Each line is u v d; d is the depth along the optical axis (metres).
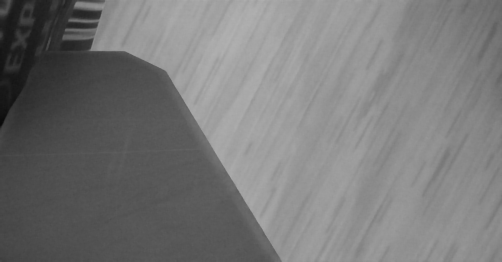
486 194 0.139
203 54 0.135
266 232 0.139
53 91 0.089
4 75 0.081
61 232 0.069
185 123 0.084
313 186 0.138
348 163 0.138
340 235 0.140
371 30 0.135
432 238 0.140
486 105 0.137
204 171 0.077
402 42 0.135
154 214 0.071
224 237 0.069
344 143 0.137
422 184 0.138
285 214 0.139
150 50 0.135
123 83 0.090
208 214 0.071
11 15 0.079
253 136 0.137
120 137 0.081
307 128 0.137
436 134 0.137
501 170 0.138
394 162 0.138
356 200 0.139
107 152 0.079
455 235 0.140
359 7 0.134
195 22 0.134
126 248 0.067
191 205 0.072
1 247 0.067
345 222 0.139
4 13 0.078
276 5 0.134
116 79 0.091
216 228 0.070
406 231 0.140
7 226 0.069
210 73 0.135
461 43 0.135
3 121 0.085
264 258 0.066
